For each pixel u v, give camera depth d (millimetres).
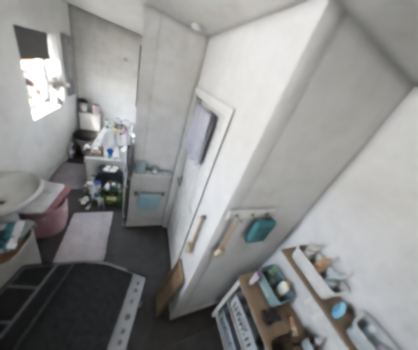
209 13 885
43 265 1060
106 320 950
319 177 999
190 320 1625
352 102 721
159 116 1575
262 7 637
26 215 1575
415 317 736
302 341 1081
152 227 2384
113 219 2287
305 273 1035
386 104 810
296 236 1300
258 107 683
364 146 962
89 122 3316
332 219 1079
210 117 1136
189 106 1617
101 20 2699
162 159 1853
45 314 893
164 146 1771
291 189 969
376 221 884
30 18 1753
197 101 1553
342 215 1029
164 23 1211
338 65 587
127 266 1847
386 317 817
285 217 1160
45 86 2469
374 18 475
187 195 1687
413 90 807
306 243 1222
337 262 1030
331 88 636
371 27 517
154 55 1298
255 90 713
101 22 2712
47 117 2258
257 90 700
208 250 1055
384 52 623
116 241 2043
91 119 3298
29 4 1718
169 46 1297
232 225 977
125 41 2940
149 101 1473
